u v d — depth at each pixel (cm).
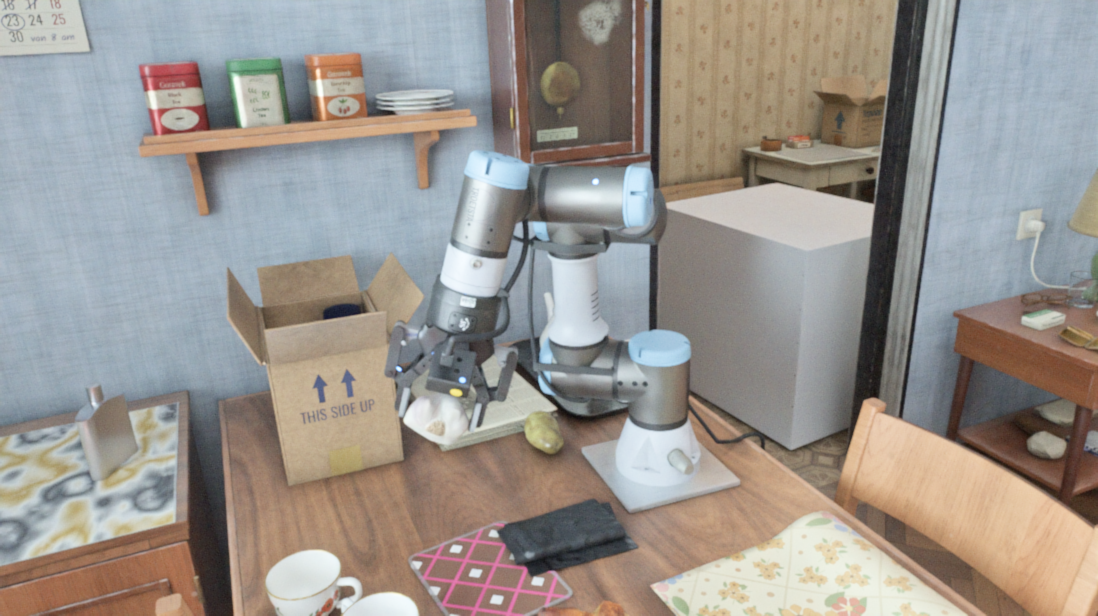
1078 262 246.6
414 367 83.7
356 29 141.0
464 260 78.9
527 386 144.8
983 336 215.3
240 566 103.1
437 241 159.8
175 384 148.0
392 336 83.0
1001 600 195.9
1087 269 249.6
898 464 115.2
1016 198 225.6
